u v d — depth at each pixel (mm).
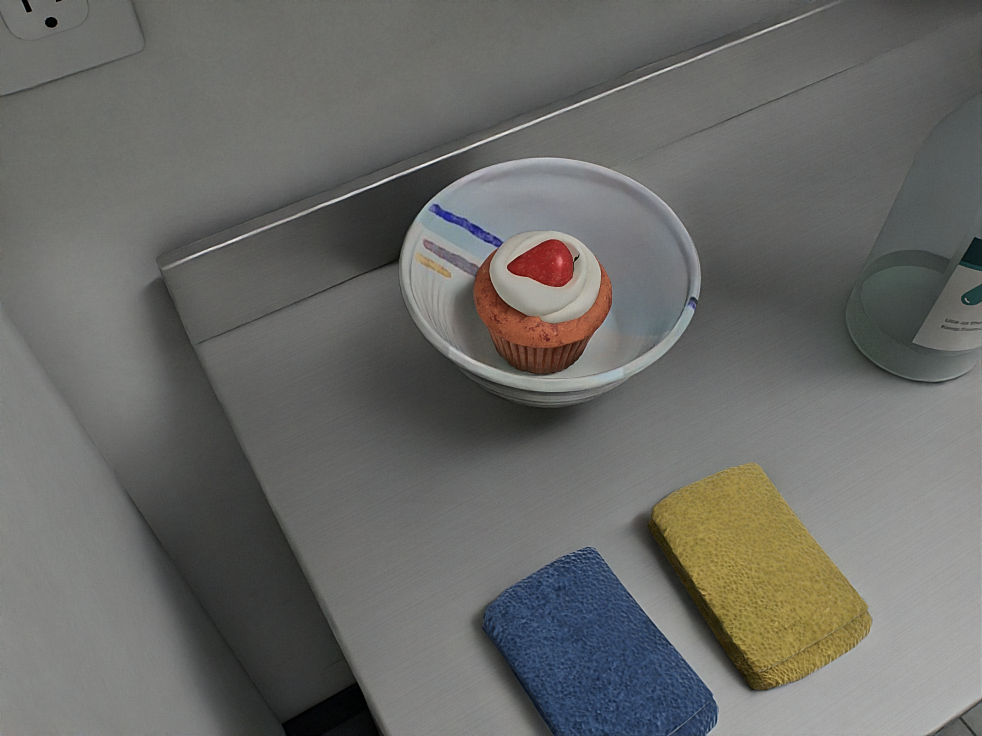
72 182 482
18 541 305
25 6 406
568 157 630
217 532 790
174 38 455
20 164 461
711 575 471
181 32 454
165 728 404
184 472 707
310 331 583
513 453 535
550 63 597
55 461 446
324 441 539
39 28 412
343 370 566
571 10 573
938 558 500
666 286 534
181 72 470
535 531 508
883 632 477
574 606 462
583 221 572
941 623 480
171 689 468
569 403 510
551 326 506
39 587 304
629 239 560
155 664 456
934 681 463
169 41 455
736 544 481
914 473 529
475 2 532
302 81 510
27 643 262
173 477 705
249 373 565
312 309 593
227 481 744
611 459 533
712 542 481
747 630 456
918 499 520
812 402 555
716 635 474
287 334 582
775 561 476
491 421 547
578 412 550
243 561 847
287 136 532
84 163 478
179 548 778
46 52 422
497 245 577
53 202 485
